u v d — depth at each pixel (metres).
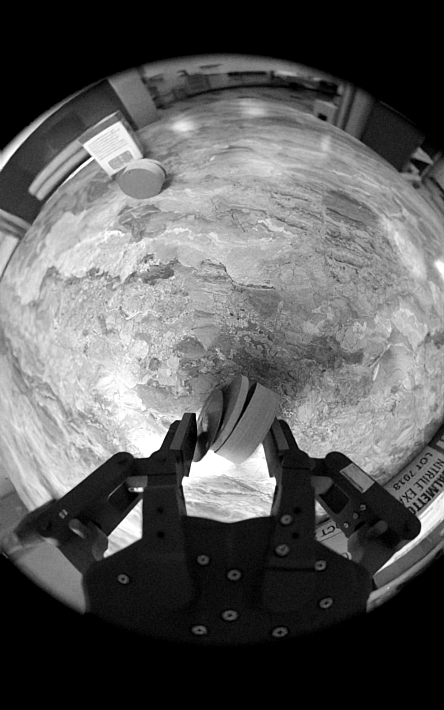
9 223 0.172
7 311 0.214
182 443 0.080
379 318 0.116
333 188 0.120
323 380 0.124
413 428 0.105
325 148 0.118
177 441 0.081
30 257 0.199
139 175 0.112
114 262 0.153
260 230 0.132
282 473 0.059
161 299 0.144
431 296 0.102
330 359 0.124
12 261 0.232
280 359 0.130
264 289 0.132
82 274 0.161
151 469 0.061
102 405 0.152
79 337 0.159
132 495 0.061
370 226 0.115
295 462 0.064
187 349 0.140
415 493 0.064
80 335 0.158
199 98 1.241
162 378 0.142
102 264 0.156
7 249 0.287
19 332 0.193
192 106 1.230
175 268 0.142
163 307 0.143
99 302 0.155
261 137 0.132
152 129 0.166
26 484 0.223
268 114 0.129
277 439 0.081
